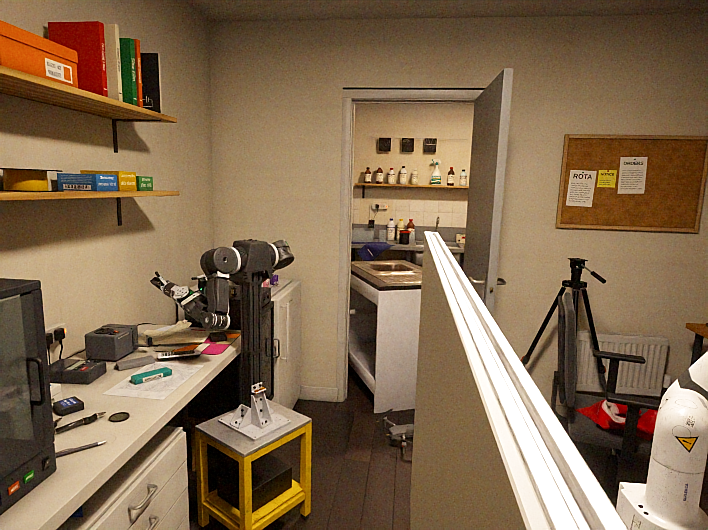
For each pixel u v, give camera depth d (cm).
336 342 318.2
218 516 191.6
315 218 305.9
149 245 238.3
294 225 308.3
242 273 180.8
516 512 12.8
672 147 271.8
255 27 290.6
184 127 268.7
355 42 284.9
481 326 30.5
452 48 278.8
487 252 225.7
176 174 262.2
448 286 40.6
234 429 191.3
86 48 162.1
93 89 164.2
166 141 249.9
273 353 256.1
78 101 160.0
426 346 64.0
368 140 507.6
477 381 20.7
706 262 281.2
